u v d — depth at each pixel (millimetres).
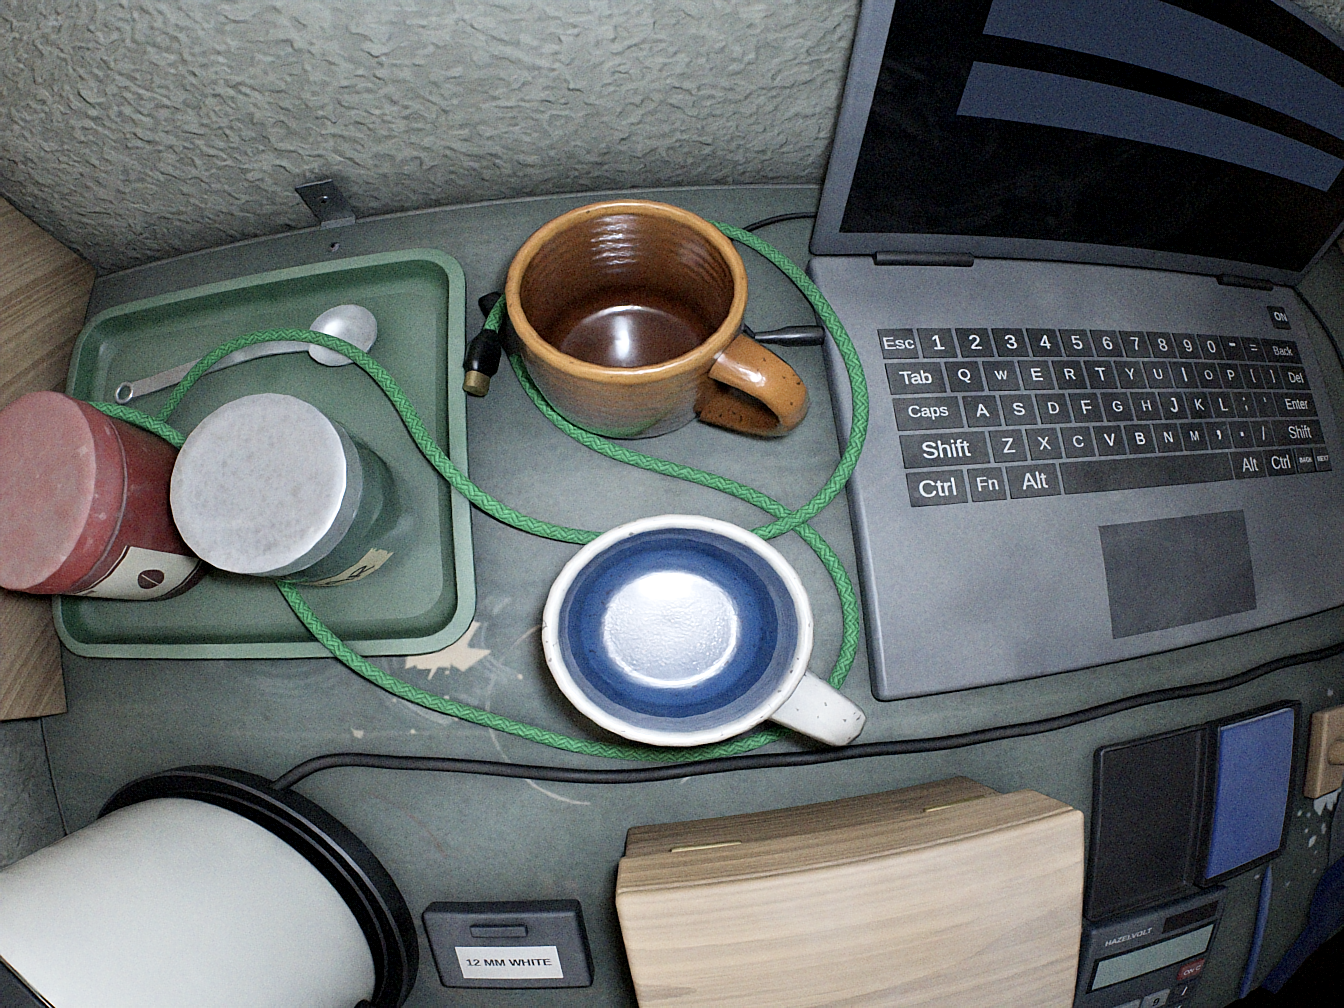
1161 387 326
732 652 304
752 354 249
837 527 324
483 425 327
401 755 298
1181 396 325
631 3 223
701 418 307
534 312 286
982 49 210
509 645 310
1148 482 316
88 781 284
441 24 221
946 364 322
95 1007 101
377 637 293
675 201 353
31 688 264
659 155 337
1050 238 317
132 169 260
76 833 198
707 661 303
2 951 86
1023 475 313
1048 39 201
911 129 253
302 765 288
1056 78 220
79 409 214
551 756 301
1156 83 214
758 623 303
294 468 229
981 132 253
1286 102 204
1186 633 304
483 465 324
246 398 232
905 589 303
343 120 271
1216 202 281
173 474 226
